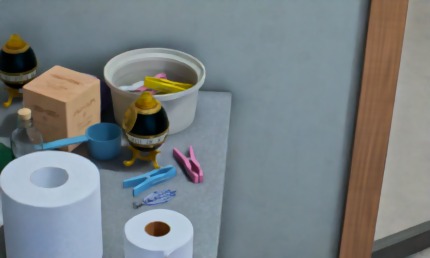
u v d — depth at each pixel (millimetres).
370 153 1461
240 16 1372
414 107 3163
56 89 1261
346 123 1450
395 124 3065
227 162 1497
